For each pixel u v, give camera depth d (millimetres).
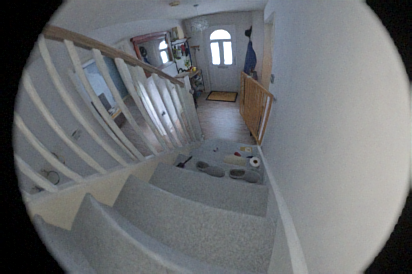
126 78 498
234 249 327
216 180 748
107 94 3640
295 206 329
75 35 145
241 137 2279
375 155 76
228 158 1189
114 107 4126
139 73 583
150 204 477
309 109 356
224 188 705
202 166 1037
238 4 1211
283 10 474
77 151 295
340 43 132
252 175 879
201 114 2916
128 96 4764
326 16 135
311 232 185
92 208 267
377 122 75
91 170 983
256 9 1444
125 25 949
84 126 326
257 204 607
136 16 893
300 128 430
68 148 679
